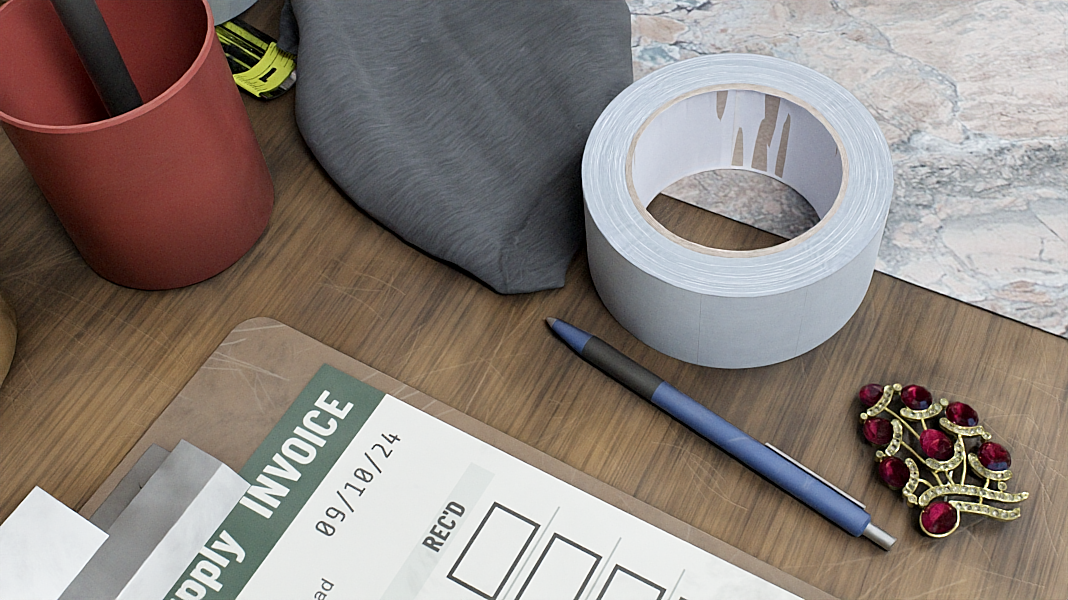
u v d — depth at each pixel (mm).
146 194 443
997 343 467
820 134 472
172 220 458
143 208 448
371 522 425
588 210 447
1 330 460
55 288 492
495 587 411
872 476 436
